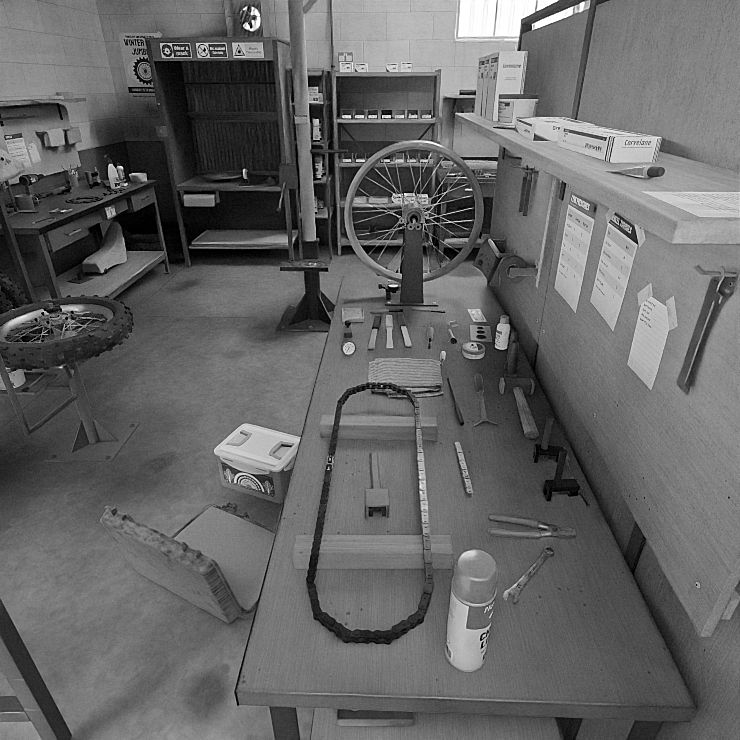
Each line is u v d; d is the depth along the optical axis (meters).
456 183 5.079
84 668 1.684
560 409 1.462
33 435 2.802
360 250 2.175
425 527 0.996
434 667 0.820
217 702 1.590
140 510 2.307
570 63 1.424
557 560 1.003
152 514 2.286
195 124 5.328
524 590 0.944
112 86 5.327
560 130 0.983
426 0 4.904
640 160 0.792
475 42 5.051
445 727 1.324
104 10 5.037
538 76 1.736
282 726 0.888
